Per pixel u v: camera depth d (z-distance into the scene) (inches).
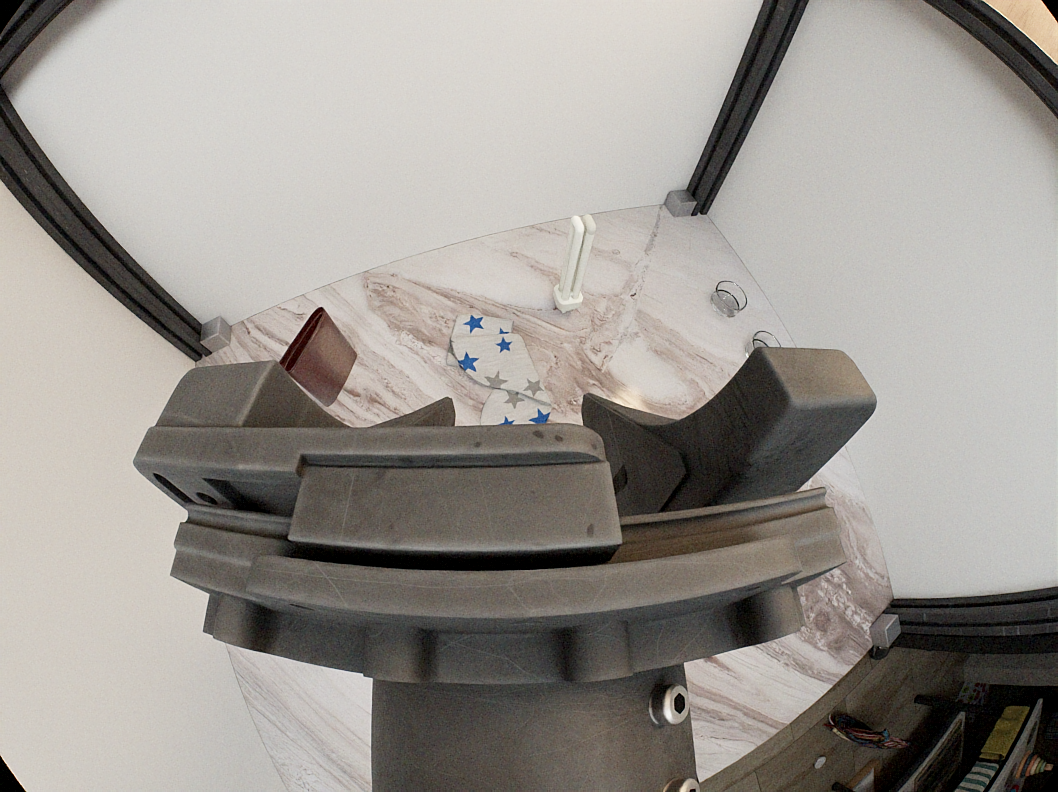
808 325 18.82
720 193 21.87
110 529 8.12
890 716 30.10
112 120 5.44
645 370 18.98
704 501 2.36
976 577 8.53
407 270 20.58
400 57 10.27
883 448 15.10
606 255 21.72
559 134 16.51
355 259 19.31
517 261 21.14
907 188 9.57
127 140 6.60
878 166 10.51
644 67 13.55
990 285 7.11
